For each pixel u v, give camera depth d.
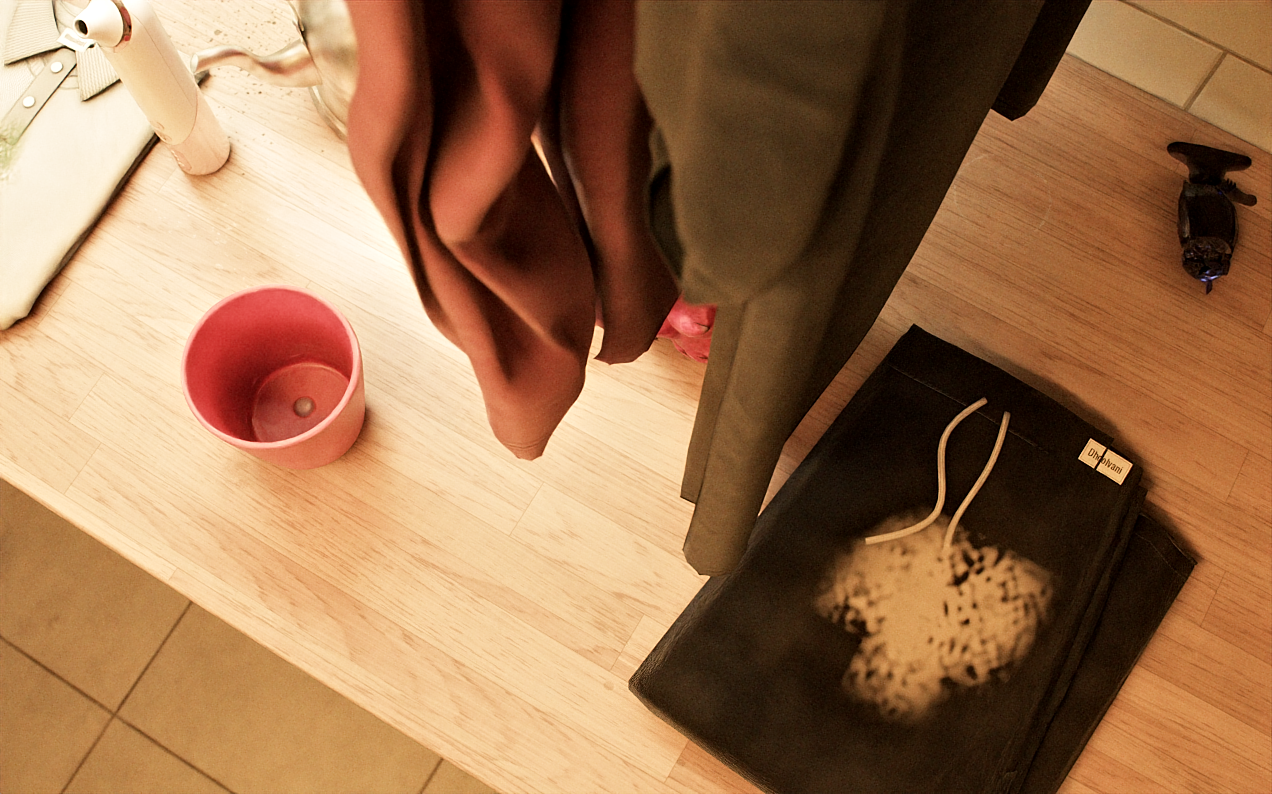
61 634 1.747
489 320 0.527
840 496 0.819
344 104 0.897
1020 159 0.925
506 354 0.545
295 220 0.914
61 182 0.913
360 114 0.353
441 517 0.846
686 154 0.291
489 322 0.528
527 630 0.823
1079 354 0.878
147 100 0.826
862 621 0.788
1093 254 0.901
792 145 0.269
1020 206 0.913
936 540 0.800
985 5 0.413
